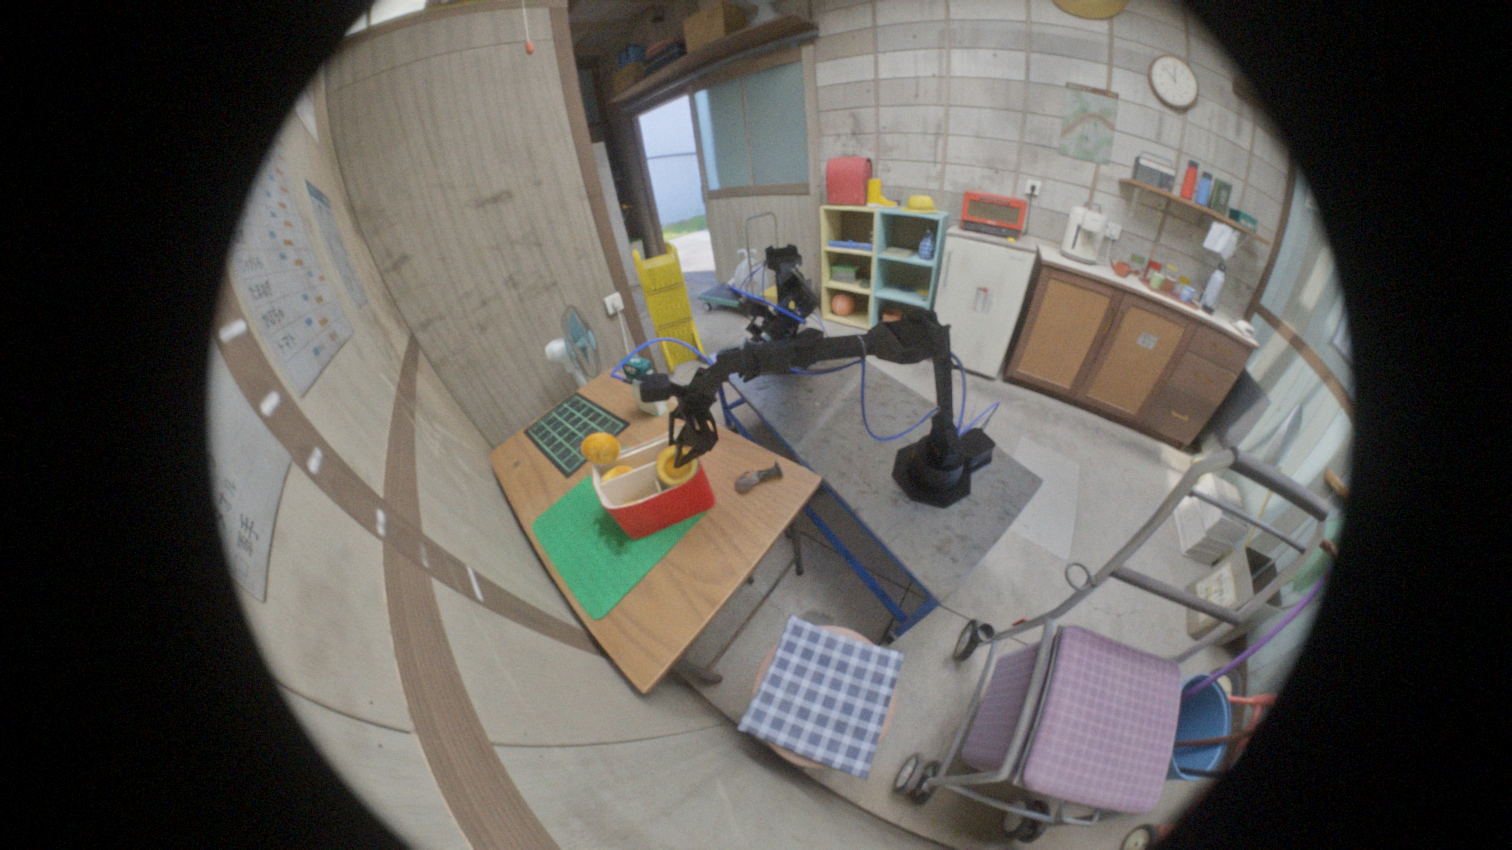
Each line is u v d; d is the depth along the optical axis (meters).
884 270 2.139
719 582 0.532
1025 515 1.103
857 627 0.896
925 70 1.245
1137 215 1.028
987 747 0.386
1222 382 0.825
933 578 0.568
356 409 0.220
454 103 0.533
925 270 2.059
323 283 0.203
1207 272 0.868
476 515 0.451
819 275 2.534
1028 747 0.290
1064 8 0.577
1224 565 0.501
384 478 0.219
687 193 8.347
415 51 0.309
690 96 2.054
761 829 0.221
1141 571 0.791
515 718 0.155
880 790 0.521
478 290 0.911
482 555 0.359
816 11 1.254
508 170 0.815
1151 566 0.788
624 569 0.548
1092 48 0.651
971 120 1.306
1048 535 1.017
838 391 1.047
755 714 0.444
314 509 0.095
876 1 1.067
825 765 0.389
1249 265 0.641
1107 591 0.787
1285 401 0.464
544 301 1.154
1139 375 1.171
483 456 0.853
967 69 1.121
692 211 8.766
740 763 0.419
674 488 0.565
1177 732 0.256
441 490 0.367
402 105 0.393
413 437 0.368
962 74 1.155
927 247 1.764
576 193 1.073
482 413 1.067
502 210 0.867
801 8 1.273
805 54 1.455
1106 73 0.695
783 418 0.969
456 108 0.549
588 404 0.970
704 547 0.587
